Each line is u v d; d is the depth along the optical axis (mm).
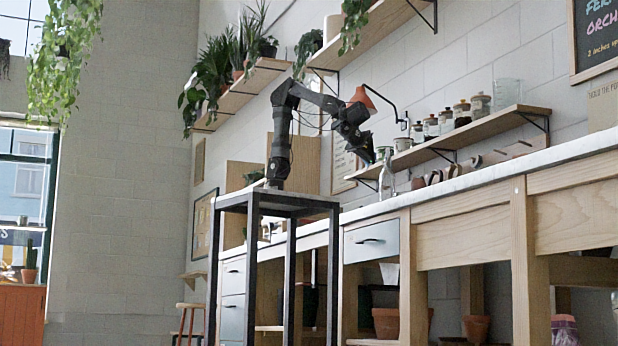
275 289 4286
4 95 8369
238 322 4402
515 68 3379
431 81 4040
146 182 8760
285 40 6276
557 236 2016
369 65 4758
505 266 3312
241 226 6061
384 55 4579
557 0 3160
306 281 4359
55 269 8252
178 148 8961
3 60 8397
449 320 3673
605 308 2756
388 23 4379
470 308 3349
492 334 3352
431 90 4031
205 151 8405
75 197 8453
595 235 1889
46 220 8495
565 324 2295
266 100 6589
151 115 8914
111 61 8854
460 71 3789
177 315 8630
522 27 3360
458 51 3824
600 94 2863
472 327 2849
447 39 3931
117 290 8444
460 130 3424
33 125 8587
